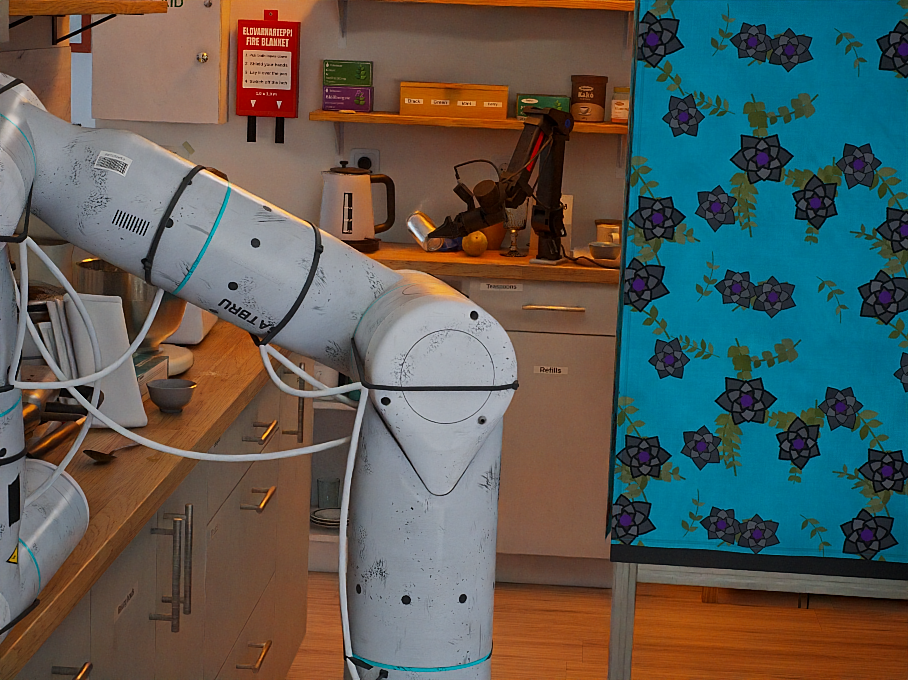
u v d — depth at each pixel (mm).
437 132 5732
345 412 5850
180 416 3307
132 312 3574
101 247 1626
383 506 1631
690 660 5009
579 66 5676
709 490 3157
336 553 5628
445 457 1607
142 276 1650
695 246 3094
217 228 1626
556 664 4937
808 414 3120
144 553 2875
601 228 5541
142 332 1698
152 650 2968
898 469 3121
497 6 5663
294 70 5680
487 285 5416
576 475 5485
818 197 3064
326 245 1668
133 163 1611
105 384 3202
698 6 3034
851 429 3121
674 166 3076
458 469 1617
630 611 3212
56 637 2396
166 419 3280
